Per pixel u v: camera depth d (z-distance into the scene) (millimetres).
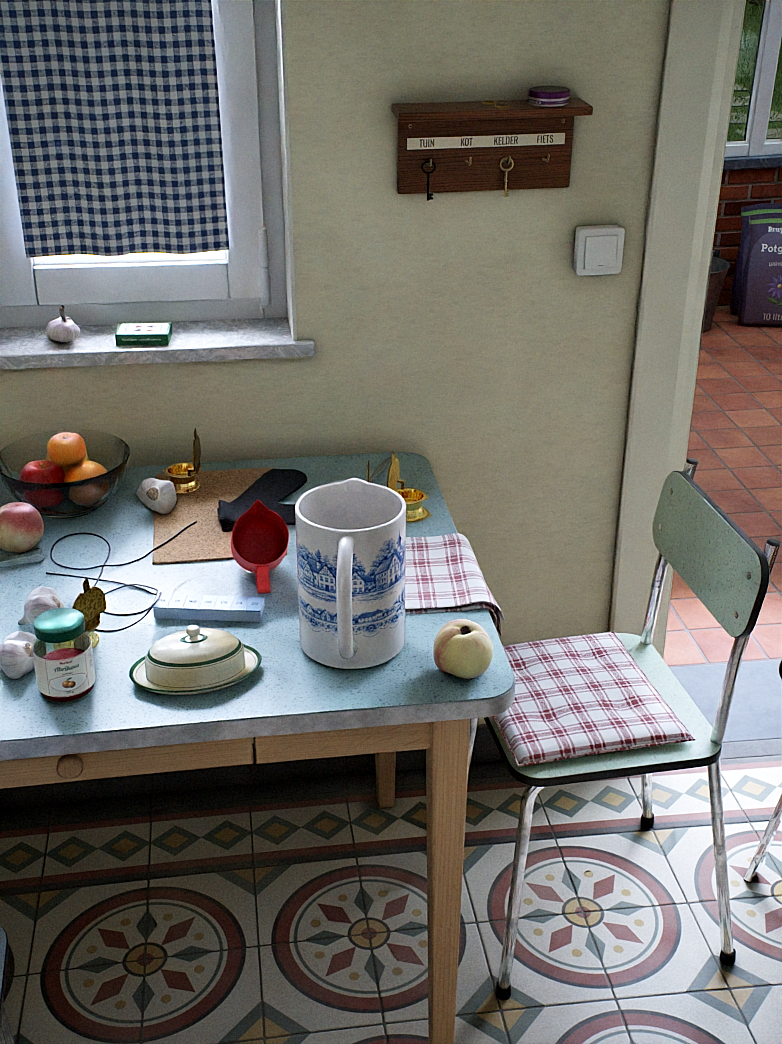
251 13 2207
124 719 1709
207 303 2438
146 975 2334
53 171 2265
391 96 2190
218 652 1756
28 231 2293
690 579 2216
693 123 2267
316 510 1824
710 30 2202
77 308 2409
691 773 2827
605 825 2678
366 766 2805
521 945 2393
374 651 1792
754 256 5254
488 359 2426
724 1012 2272
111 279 2372
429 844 1943
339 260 2301
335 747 1832
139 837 2644
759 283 5277
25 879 2544
